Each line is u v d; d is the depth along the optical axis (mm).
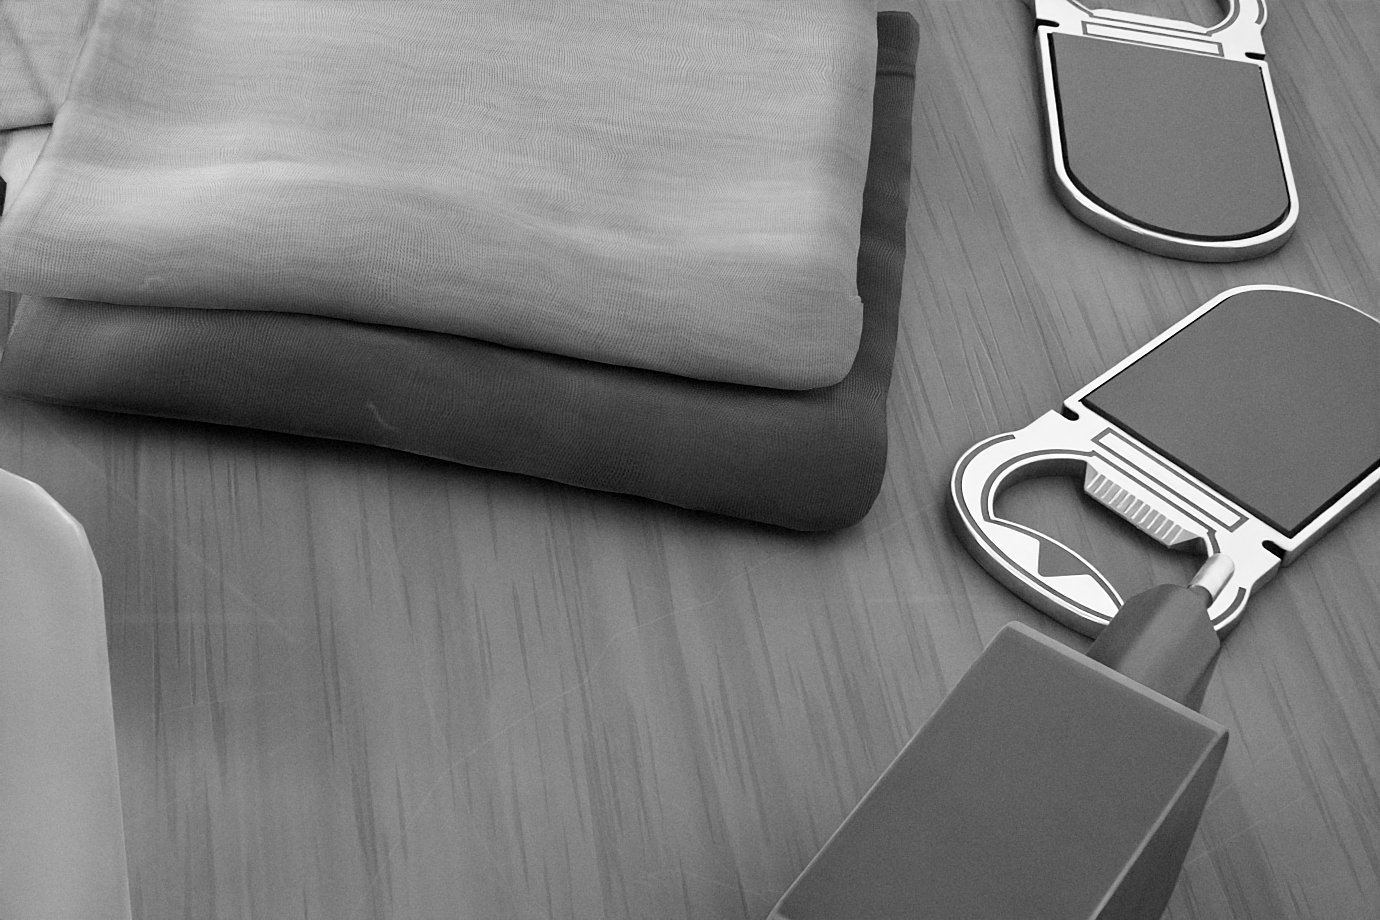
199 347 434
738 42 507
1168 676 376
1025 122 534
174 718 396
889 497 452
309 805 389
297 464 438
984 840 343
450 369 436
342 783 392
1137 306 498
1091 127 528
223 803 387
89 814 280
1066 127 527
